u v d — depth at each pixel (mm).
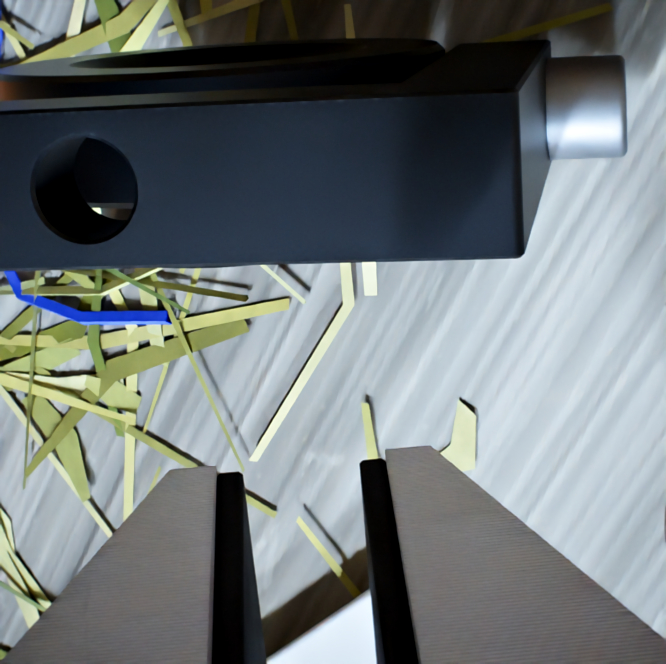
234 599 105
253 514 269
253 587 119
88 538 290
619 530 235
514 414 239
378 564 107
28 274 283
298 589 268
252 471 267
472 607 99
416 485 114
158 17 254
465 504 111
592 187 225
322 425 258
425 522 109
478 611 98
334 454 258
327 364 255
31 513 296
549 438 237
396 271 244
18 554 300
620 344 228
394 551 108
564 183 227
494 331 238
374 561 108
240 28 249
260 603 273
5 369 290
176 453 274
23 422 291
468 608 99
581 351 231
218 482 119
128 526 112
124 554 108
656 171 219
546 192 229
